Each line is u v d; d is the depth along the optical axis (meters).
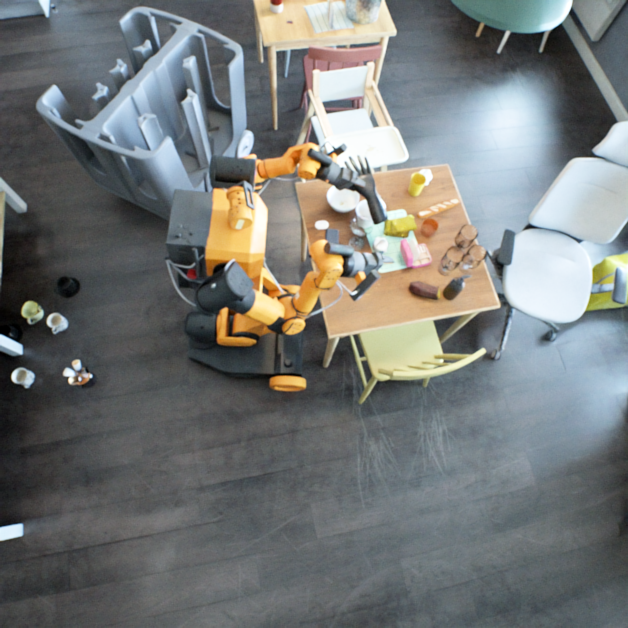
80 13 3.426
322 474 2.357
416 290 1.886
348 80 2.286
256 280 1.811
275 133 3.110
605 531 2.336
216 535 2.222
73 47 3.294
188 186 2.456
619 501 2.395
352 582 2.186
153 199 2.467
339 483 2.347
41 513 2.198
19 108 3.064
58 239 2.729
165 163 2.135
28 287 2.609
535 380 2.608
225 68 3.299
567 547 2.298
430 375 1.733
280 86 3.267
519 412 2.536
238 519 2.255
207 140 2.482
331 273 1.312
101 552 2.158
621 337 2.740
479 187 3.061
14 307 2.561
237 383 2.495
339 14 2.523
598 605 2.207
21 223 2.752
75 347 2.504
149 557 2.166
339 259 1.331
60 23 3.376
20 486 2.235
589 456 2.472
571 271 2.253
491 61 3.511
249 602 2.127
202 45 2.349
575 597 2.215
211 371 2.509
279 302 1.494
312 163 1.585
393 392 2.533
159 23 3.431
